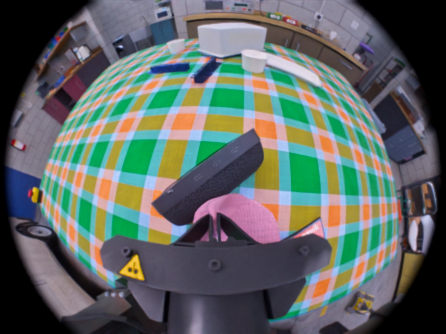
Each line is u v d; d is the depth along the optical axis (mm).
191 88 290
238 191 211
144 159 228
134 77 347
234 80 301
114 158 231
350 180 215
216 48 311
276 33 437
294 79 325
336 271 151
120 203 201
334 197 204
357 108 323
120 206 199
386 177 217
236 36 272
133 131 251
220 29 226
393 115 536
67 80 438
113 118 273
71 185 208
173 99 278
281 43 505
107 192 207
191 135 242
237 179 158
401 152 714
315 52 463
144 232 188
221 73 314
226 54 336
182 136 242
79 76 519
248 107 266
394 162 1075
